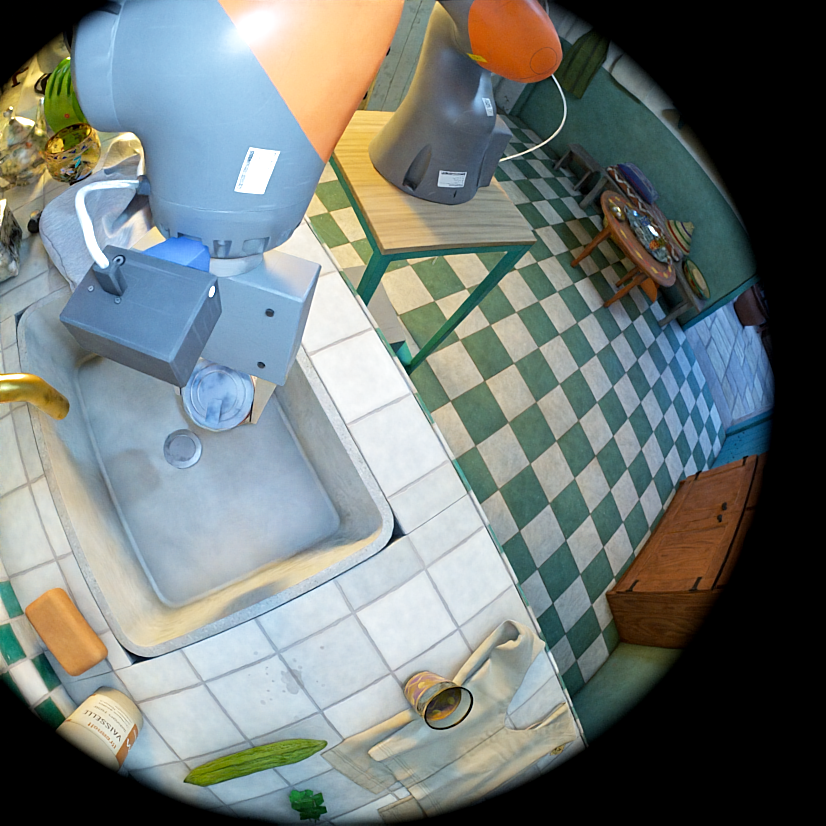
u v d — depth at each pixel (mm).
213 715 319
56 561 345
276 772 298
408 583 421
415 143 590
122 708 271
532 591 1281
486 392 1538
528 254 1904
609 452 1578
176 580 515
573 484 1478
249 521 571
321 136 159
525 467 1460
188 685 329
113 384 598
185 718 310
